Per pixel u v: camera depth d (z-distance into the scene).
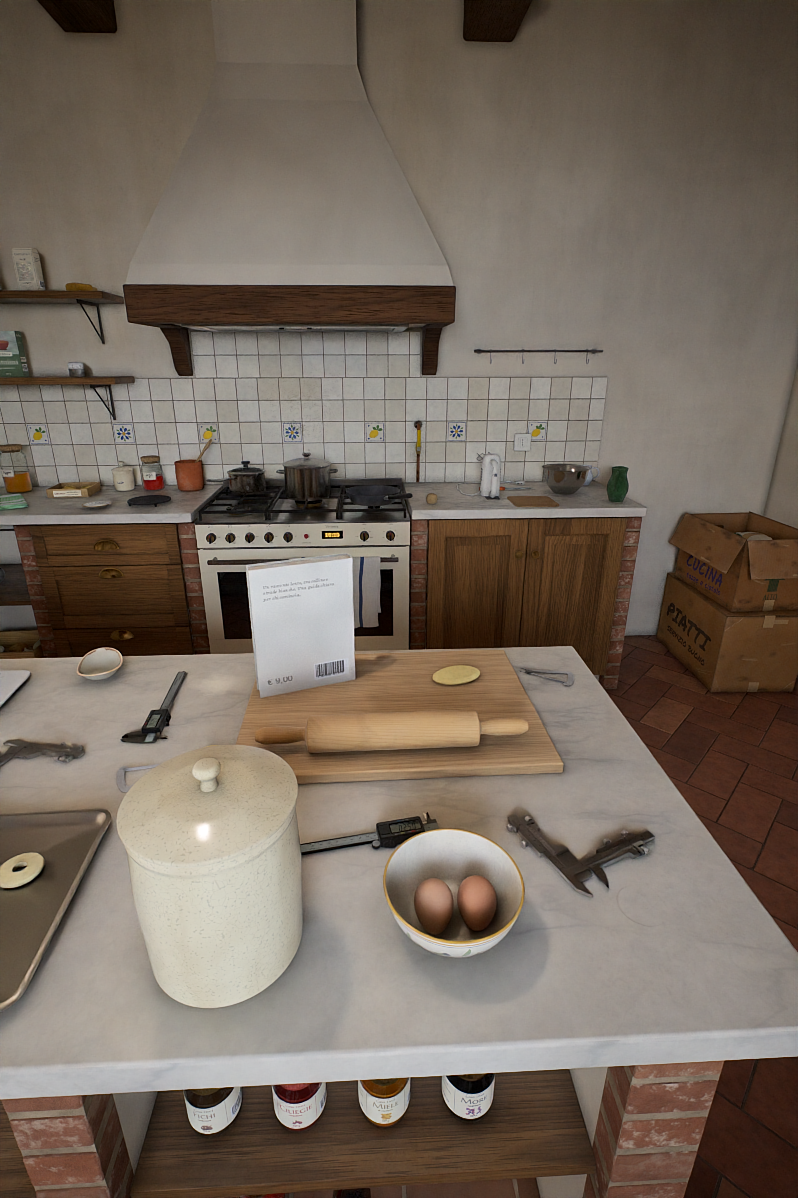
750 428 3.049
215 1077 0.534
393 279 2.242
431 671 1.153
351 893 0.693
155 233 2.201
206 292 2.214
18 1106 0.627
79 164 2.520
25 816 0.788
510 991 0.585
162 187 2.563
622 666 3.091
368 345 2.815
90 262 2.650
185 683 1.147
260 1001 0.576
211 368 2.819
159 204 2.203
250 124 2.223
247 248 2.215
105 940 0.637
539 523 2.547
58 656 2.660
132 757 0.932
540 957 0.618
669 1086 0.669
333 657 1.091
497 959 0.616
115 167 2.530
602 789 0.861
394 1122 0.808
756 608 2.742
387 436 2.968
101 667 1.196
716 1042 0.550
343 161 2.236
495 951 0.625
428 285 2.247
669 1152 0.718
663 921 0.658
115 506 2.562
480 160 2.583
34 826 0.789
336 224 2.231
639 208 2.676
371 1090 0.793
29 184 2.537
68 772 0.898
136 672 1.188
